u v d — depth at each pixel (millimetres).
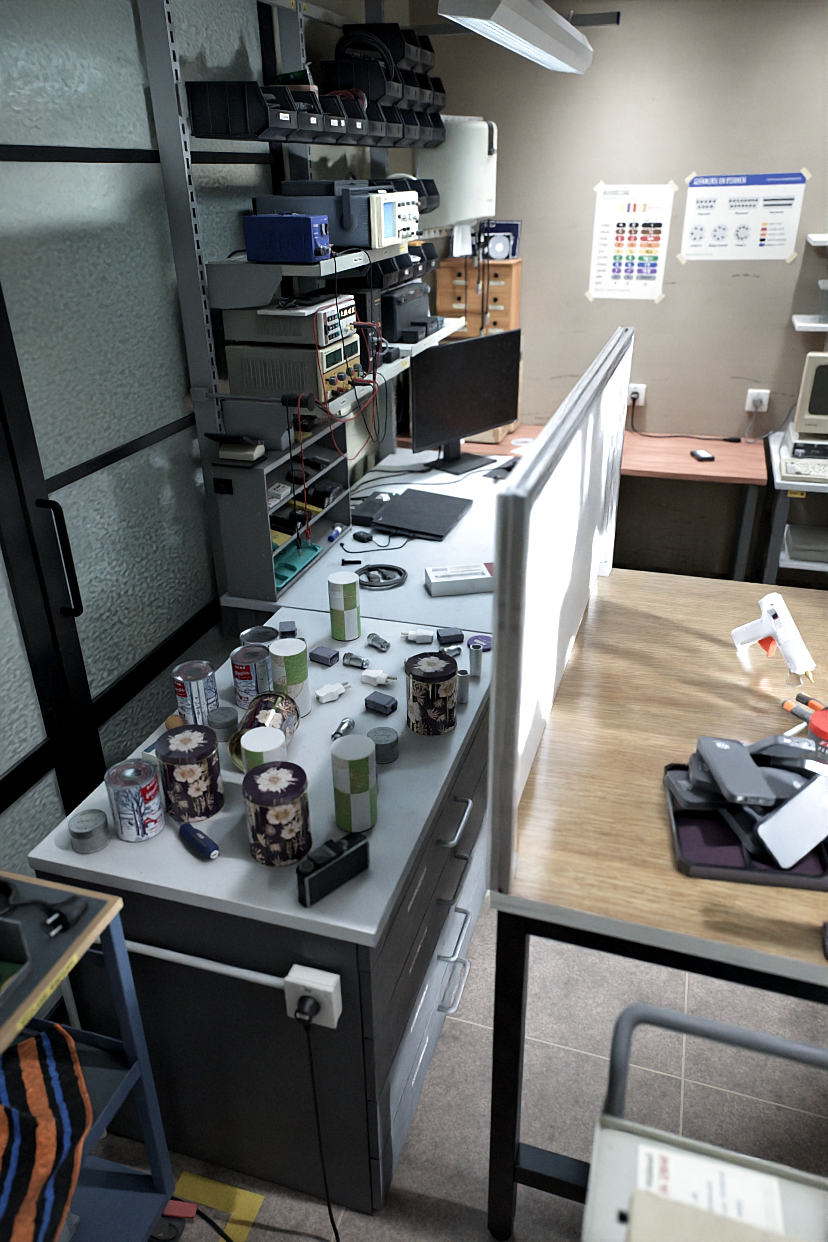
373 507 2957
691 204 3536
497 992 1379
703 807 1353
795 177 3401
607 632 1985
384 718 1884
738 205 3492
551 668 1635
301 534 2753
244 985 1508
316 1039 1514
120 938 1346
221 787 1615
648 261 3667
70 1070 1455
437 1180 1750
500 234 3660
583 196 3635
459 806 1905
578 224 3685
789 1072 1949
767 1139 1820
